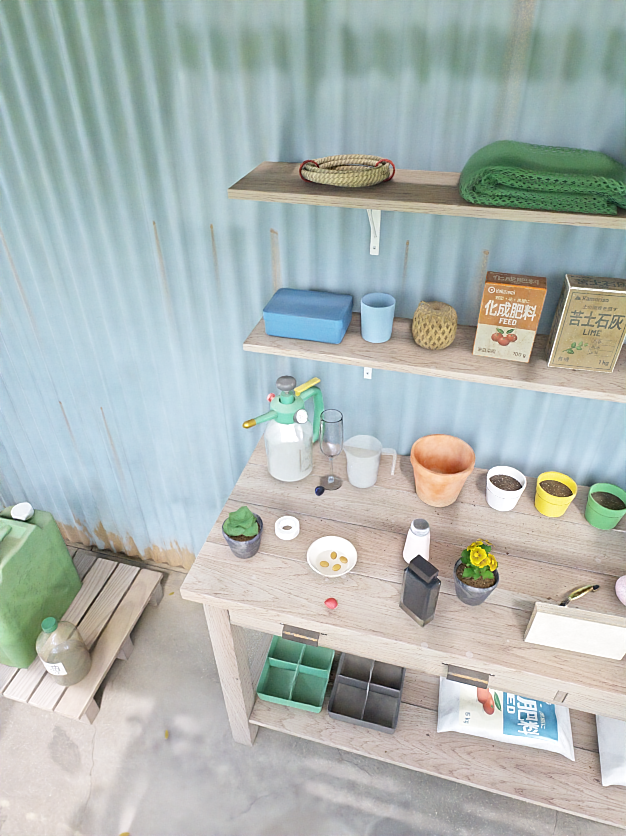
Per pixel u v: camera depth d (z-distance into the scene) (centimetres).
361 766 166.9
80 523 222.6
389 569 125.3
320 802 159.6
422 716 161.4
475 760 152.1
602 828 153.4
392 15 99.1
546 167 93.8
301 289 136.0
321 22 102.6
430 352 118.2
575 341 109.0
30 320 164.7
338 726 159.6
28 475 214.5
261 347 121.6
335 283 131.1
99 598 201.3
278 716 162.1
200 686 186.5
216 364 155.9
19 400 188.5
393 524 135.4
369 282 129.2
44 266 152.9
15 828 155.4
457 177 106.2
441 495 135.7
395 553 128.7
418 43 99.7
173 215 132.1
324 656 175.9
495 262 119.3
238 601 119.5
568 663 107.6
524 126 103.6
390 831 153.9
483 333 113.8
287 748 171.1
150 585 205.4
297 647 178.4
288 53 107.0
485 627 113.8
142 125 122.1
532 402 137.4
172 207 130.9
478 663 108.7
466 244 118.7
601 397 107.0
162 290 145.6
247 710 159.0
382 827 154.6
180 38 109.2
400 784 162.9
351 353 118.4
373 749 154.7
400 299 130.3
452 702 159.4
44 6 113.6
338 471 150.1
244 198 102.8
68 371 172.7
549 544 129.9
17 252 152.1
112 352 164.7
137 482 196.7
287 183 104.6
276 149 116.7
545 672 106.3
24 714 180.0
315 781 163.9
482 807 158.0
